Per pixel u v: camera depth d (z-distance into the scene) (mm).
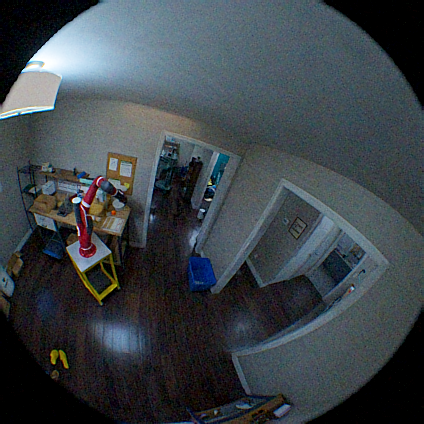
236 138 1852
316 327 580
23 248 755
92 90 620
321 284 3185
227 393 641
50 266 1054
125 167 1638
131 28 86
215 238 2464
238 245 1799
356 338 257
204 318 1695
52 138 947
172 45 185
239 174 2099
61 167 1241
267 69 210
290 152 1144
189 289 2082
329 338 444
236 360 1107
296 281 3066
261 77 258
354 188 617
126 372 585
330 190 804
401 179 142
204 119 1408
